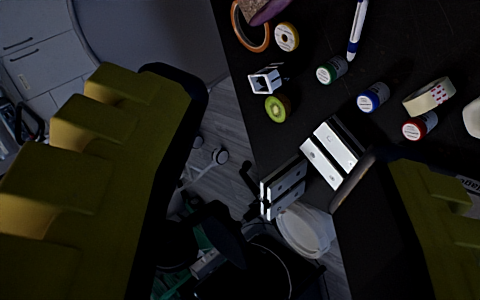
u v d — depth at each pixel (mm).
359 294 76
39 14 2474
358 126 618
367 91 526
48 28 2527
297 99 695
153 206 54
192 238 2033
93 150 55
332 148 636
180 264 1911
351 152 609
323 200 798
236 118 2422
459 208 79
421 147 549
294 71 623
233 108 2386
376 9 491
